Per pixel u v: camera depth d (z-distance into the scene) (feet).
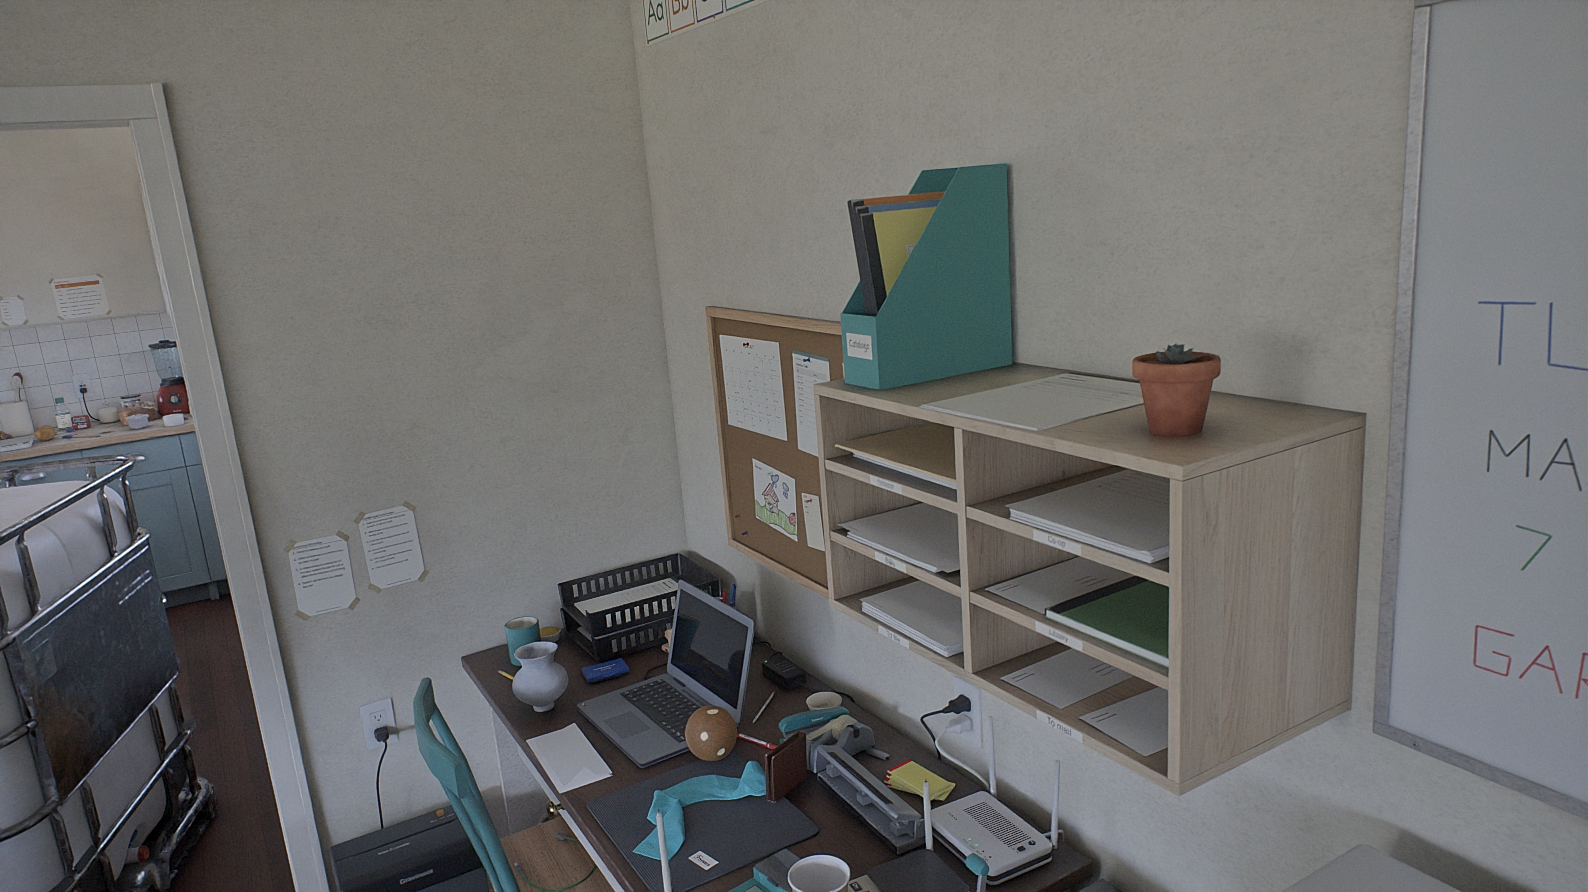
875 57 5.925
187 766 10.709
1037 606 4.252
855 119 6.197
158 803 10.072
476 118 8.096
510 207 8.337
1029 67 4.941
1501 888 3.741
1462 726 3.715
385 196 7.858
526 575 8.907
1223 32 4.048
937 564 4.730
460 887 8.229
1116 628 3.920
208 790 10.966
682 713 7.319
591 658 8.425
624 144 8.725
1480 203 3.349
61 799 8.255
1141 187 4.517
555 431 8.829
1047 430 3.960
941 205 4.963
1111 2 4.471
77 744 8.563
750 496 8.255
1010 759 6.067
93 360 17.842
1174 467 3.393
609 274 8.843
